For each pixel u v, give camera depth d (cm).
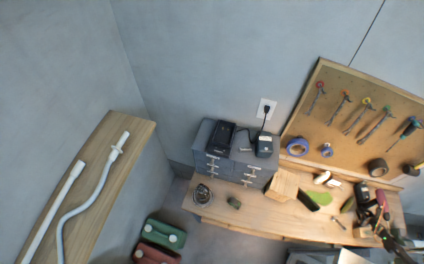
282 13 40.9
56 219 39.7
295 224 81.8
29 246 33.0
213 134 74.4
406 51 33.1
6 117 27.6
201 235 149.3
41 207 40.3
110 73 63.0
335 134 67.7
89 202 43.1
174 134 114.0
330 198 89.1
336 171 94.0
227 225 138.5
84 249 36.1
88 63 50.5
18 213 32.2
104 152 55.6
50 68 36.9
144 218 127.0
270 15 42.5
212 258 136.5
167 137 120.5
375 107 49.8
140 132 61.3
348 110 55.8
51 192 44.3
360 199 84.3
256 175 80.2
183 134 110.5
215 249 141.7
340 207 85.8
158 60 67.7
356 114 55.6
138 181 108.2
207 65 63.8
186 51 61.0
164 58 66.1
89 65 51.2
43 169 40.7
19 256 30.5
